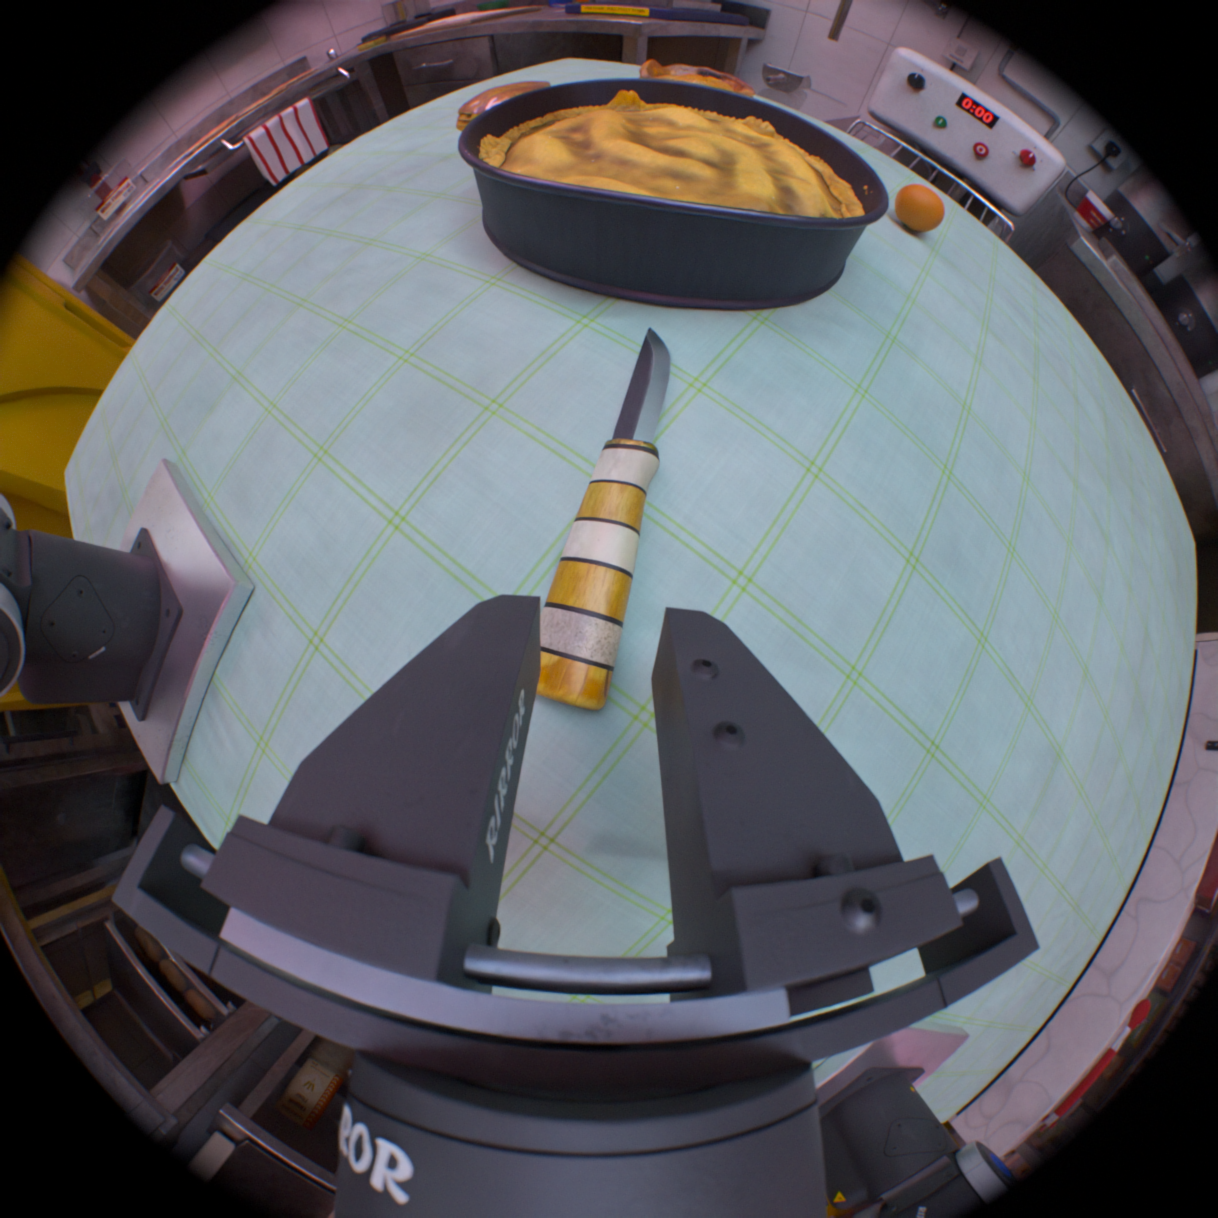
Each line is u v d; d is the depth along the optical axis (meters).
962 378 0.182
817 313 0.181
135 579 0.120
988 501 0.173
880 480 0.171
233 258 0.187
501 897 0.150
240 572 0.155
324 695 0.156
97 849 0.555
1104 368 0.206
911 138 0.267
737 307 0.175
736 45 0.339
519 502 0.166
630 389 0.165
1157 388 0.213
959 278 0.196
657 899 0.151
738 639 0.094
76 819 0.461
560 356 0.173
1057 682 0.164
